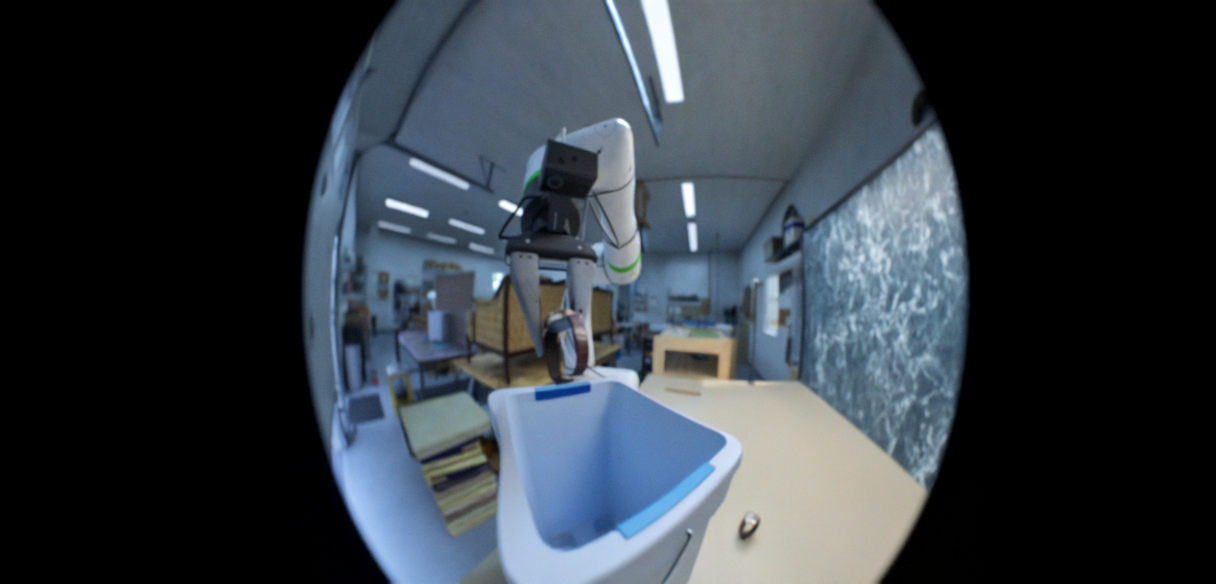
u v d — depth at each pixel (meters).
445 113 1.395
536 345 0.206
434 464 0.708
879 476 0.269
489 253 8.892
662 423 0.331
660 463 0.325
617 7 0.904
